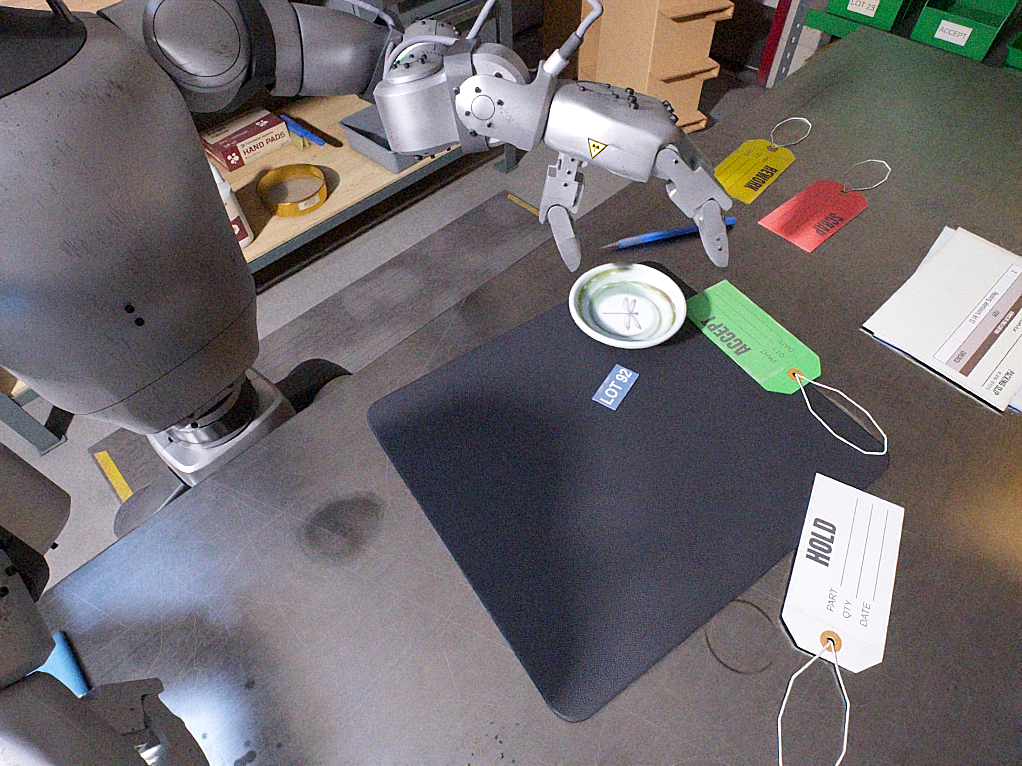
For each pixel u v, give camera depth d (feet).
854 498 1.306
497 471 1.371
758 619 1.174
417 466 1.383
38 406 5.179
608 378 1.520
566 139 1.225
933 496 1.323
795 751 1.035
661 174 1.233
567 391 1.504
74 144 1.136
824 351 1.584
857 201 1.967
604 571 1.226
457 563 1.246
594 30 7.821
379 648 1.156
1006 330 1.603
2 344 1.234
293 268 6.189
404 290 5.898
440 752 1.048
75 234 1.186
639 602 1.186
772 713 1.073
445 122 1.239
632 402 1.480
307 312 5.782
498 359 1.572
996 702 1.070
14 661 0.646
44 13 1.172
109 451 4.844
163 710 0.870
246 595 1.223
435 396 1.503
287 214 5.628
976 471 1.358
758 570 1.219
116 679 1.127
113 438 4.934
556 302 1.713
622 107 1.186
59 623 1.192
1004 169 2.075
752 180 2.045
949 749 1.028
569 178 1.334
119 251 1.266
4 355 1.262
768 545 1.251
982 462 1.372
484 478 1.361
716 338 1.594
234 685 1.119
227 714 1.089
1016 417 1.445
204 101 1.392
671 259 1.813
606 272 1.673
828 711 1.071
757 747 1.041
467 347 1.617
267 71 1.393
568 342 1.602
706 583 1.206
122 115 1.189
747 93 8.187
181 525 1.320
